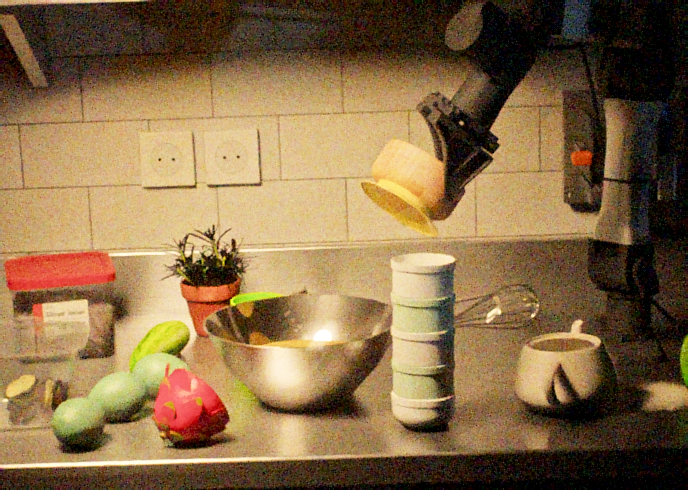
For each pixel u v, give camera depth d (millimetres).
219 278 2464
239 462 1938
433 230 2140
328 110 2527
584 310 2510
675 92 2481
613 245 2286
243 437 2008
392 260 1986
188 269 2434
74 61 2516
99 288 2565
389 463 1935
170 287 2563
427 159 2091
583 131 2444
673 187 2463
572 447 1932
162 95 2526
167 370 1995
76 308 2329
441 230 2567
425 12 2491
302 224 2568
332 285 2558
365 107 2525
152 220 2570
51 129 2540
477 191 2552
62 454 1974
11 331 2515
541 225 2563
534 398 2024
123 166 2552
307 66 2512
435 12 2491
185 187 2558
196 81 2520
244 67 2514
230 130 2526
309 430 2024
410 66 2510
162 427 1969
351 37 2502
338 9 2492
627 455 1929
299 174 2550
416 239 2571
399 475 1938
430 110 2077
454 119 2081
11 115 2536
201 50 2509
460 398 2123
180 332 2336
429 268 1954
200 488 1946
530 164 2542
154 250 2564
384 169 2107
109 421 2086
